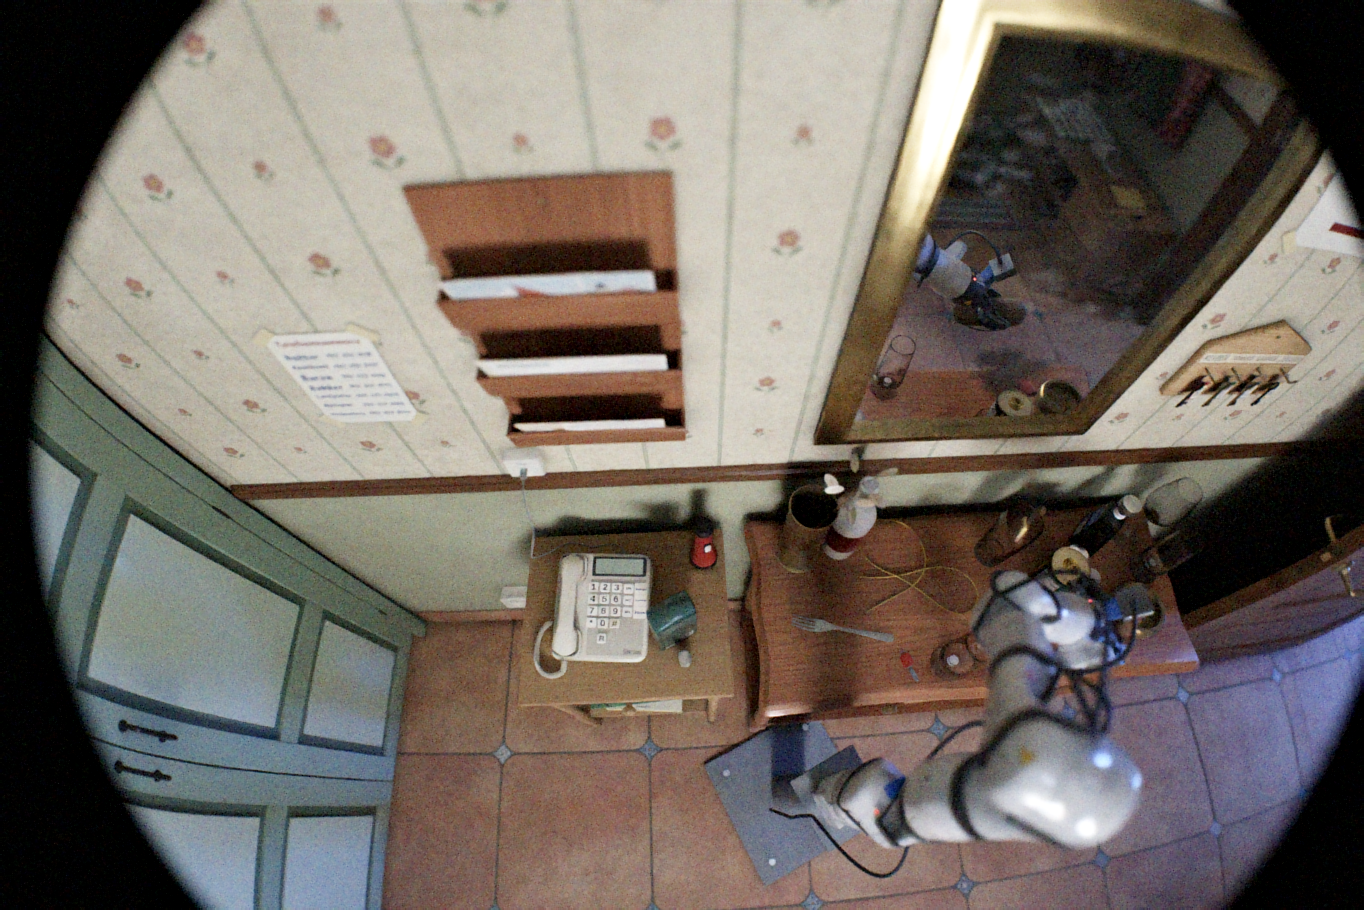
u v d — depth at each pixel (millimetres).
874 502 952
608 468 1091
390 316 719
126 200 520
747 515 1315
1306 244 657
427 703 1814
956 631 1165
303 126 493
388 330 740
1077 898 1548
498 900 1548
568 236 624
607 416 927
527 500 1189
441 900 1539
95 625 742
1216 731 1774
